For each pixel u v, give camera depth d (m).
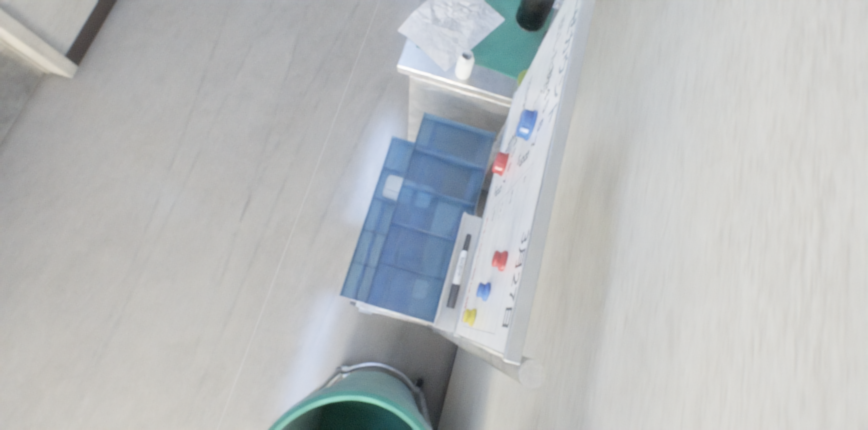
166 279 1.796
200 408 1.690
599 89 0.872
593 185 0.748
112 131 1.929
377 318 1.843
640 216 0.549
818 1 0.353
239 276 1.829
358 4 2.225
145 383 1.692
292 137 2.008
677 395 0.386
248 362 1.749
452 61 1.225
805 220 0.306
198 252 1.836
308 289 1.844
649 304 0.471
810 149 0.319
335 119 2.053
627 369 0.478
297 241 1.891
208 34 2.096
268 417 1.706
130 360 1.707
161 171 1.906
